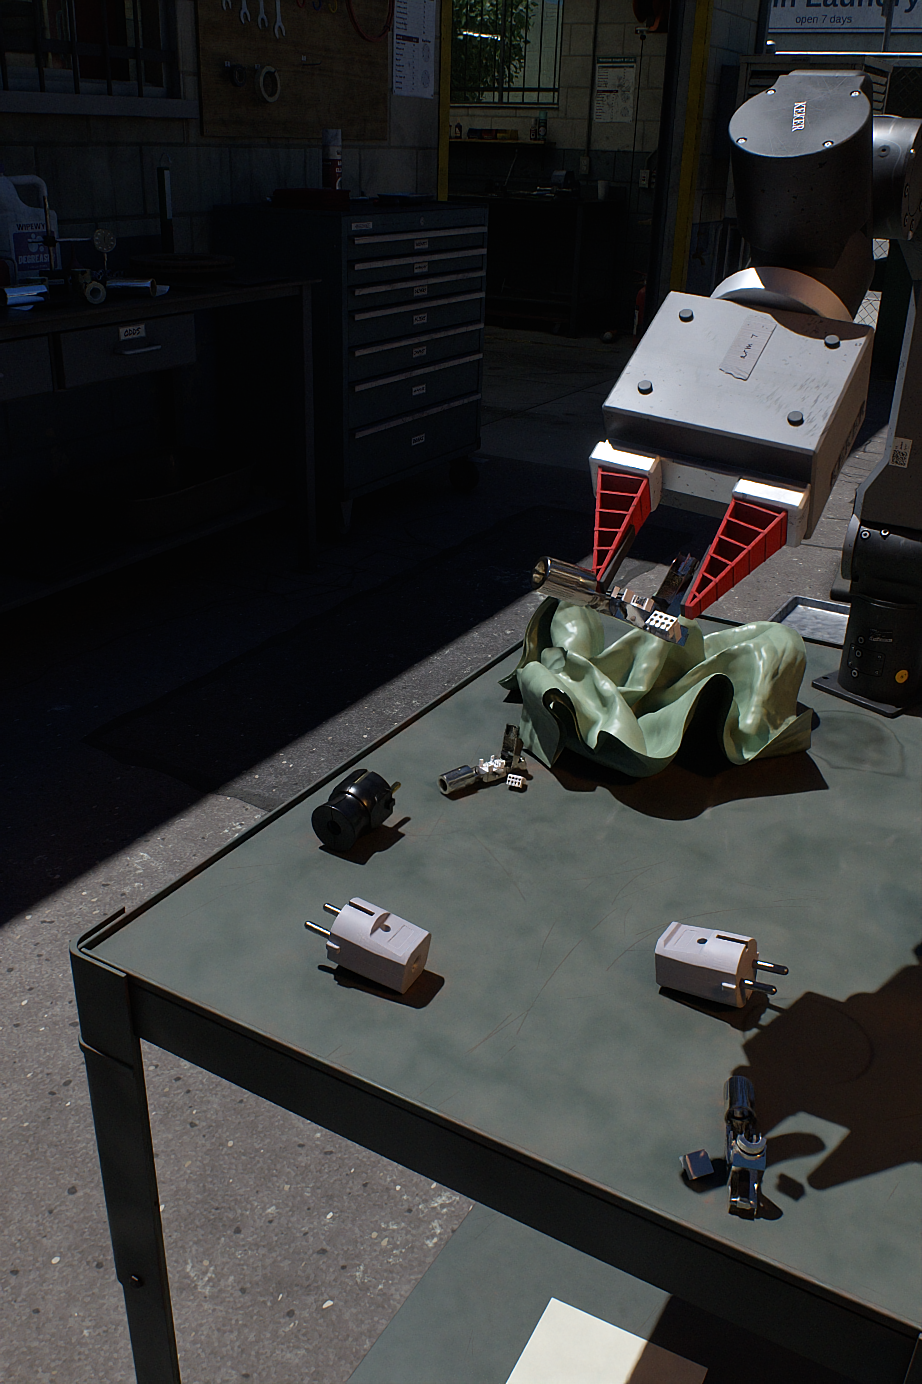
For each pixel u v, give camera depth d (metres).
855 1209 0.511
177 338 3.020
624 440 0.509
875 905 0.720
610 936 0.686
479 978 0.648
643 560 3.948
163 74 3.551
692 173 7.303
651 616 0.464
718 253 8.068
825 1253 0.490
